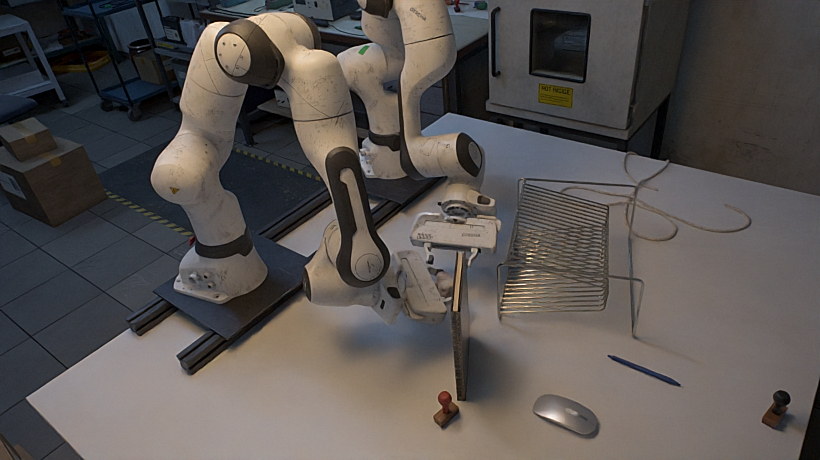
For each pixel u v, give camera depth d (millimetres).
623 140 2265
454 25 2704
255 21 958
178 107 4445
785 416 1022
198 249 1306
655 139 2717
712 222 1488
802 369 1099
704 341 1174
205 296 1346
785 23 2248
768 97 2416
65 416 1169
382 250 1039
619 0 1973
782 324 1192
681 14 2311
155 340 1322
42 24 5598
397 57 1522
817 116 2345
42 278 2865
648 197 1604
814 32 2208
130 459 1073
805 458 1764
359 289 1135
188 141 1156
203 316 1304
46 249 3071
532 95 2374
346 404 1127
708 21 2404
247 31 928
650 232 1477
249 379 1202
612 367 1142
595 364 1151
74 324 2564
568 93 2270
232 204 1261
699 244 1421
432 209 1654
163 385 1210
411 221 1615
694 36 2465
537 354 1185
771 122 2458
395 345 1241
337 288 1113
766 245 1396
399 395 1133
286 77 984
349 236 1012
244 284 1348
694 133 2678
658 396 1078
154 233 3102
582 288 1332
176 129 4195
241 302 1331
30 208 3278
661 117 2645
